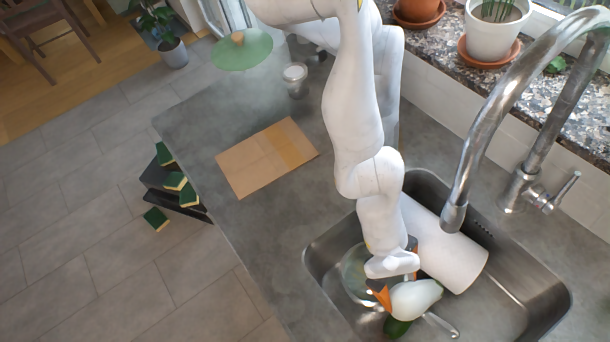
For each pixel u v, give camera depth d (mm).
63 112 2732
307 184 947
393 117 846
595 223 752
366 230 635
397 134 895
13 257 2083
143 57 2959
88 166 2384
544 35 401
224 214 936
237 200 954
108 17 3396
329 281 982
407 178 944
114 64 2969
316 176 956
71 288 1917
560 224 789
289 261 839
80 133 2576
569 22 398
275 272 830
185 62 2793
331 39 478
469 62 806
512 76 406
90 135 2546
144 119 2549
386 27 707
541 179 805
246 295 1750
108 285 1893
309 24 435
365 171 547
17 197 2332
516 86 405
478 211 835
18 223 2214
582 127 686
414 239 746
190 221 2029
